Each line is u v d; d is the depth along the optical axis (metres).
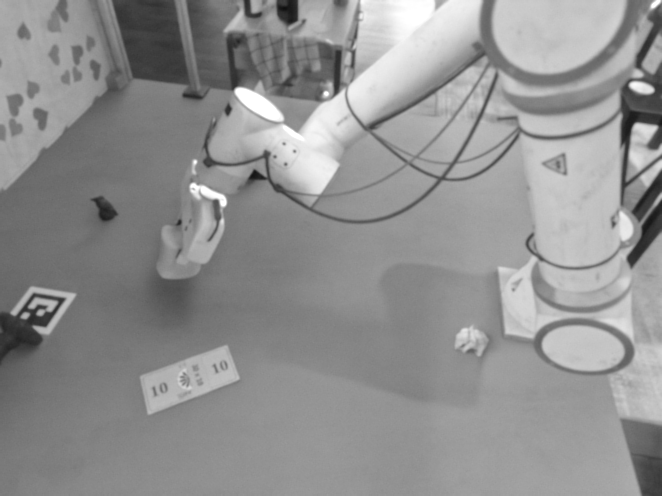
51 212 0.976
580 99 0.407
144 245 0.924
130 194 1.027
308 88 2.287
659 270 2.170
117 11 3.970
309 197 0.681
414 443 0.681
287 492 0.627
